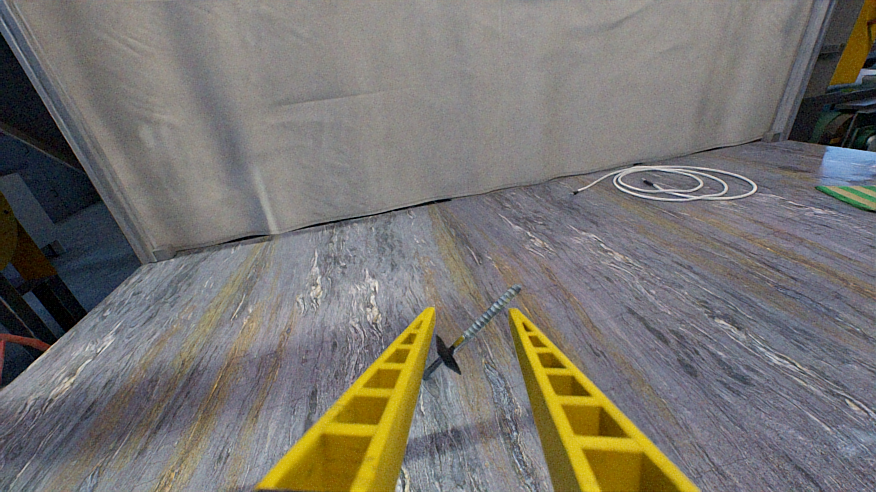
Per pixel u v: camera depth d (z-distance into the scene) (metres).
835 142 1.386
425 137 0.793
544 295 0.477
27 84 0.798
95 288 2.552
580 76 0.803
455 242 0.650
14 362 1.878
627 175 0.865
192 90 0.654
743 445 0.276
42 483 0.318
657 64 0.829
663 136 0.913
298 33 0.643
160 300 0.588
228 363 0.431
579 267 0.528
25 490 0.314
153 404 0.386
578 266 0.531
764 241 0.531
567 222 0.670
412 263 0.599
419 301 0.499
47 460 0.338
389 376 0.105
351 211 0.822
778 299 0.417
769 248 0.513
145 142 0.663
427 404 0.345
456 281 0.533
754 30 0.847
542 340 0.124
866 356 0.334
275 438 0.331
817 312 0.391
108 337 0.510
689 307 0.423
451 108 0.771
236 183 0.744
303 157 0.746
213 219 0.758
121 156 0.671
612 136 0.888
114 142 0.658
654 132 0.905
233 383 0.400
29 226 2.998
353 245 0.691
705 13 0.792
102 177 0.641
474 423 0.321
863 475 0.249
